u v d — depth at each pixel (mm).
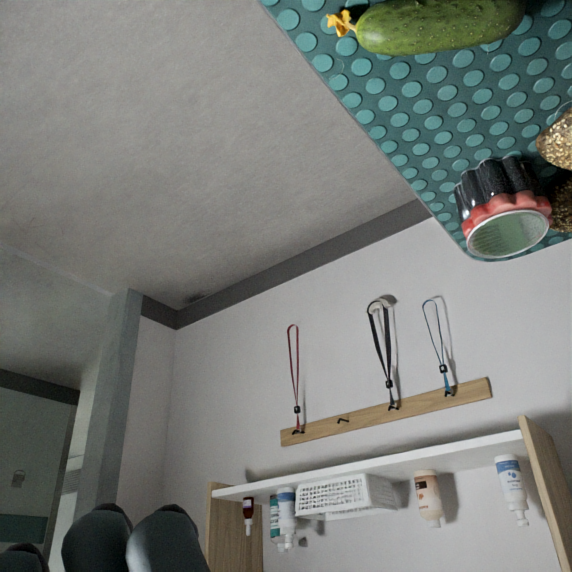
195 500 1929
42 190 1738
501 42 482
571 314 1373
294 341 1952
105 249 2044
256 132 1563
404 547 1391
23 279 2204
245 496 1566
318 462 1667
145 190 1761
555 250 1472
